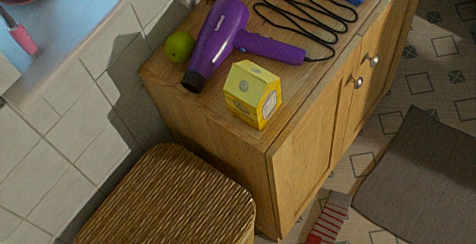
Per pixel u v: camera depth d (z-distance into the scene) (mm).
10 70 880
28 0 964
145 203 1295
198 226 1260
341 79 1233
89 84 1077
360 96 1529
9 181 1028
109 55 1081
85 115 1121
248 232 1276
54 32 938
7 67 872
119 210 1295
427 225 1782
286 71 1153
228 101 1070
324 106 1253
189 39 1145
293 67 1156
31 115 981
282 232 1645
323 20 1201
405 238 1770
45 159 1086
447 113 1958
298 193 1567
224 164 1375
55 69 907
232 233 1245
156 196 1302
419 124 1940
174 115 1295
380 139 1940
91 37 935
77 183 1236
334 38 1177
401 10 1410
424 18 2144
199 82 1108
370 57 1291
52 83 913
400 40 1591
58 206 1220
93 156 1232
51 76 905
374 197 1841
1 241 1109
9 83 894
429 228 1777
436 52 2072
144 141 1401
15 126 961
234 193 1286
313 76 1141
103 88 1124
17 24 844
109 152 1282
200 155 1473
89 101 1107
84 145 1177
